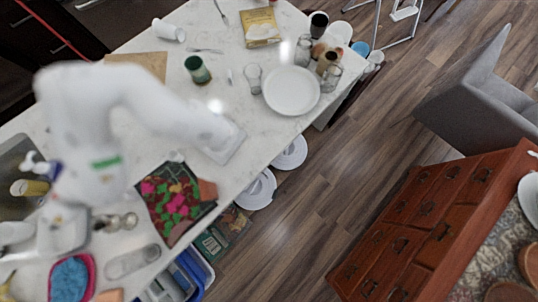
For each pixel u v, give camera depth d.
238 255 1.521
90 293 0.657
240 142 0.793
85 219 0.710
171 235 0.705
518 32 2.158
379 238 1.291
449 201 1.044
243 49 0.939
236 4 1.015
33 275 0.672
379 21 2.177
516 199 0.843
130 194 0.730
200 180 0.586
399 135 1.810
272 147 0.807
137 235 0.710
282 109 0.839
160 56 0.921
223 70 0.905
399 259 1.014
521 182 0.836
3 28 1.276
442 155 1.762
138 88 0.319
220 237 1.393
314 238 1.561
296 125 0.835
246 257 1.518
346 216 1.610
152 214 0.705
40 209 0.730
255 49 0.939
